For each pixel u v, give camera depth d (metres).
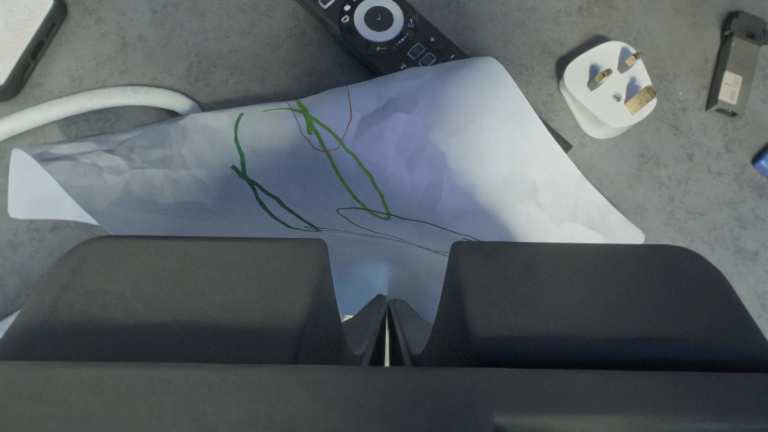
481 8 0.327
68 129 0.293
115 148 0.233
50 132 0.292
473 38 0.322
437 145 0.267
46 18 0.296
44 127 0.292
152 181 0.223
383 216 0.255
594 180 0.303
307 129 0.257
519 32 0.325
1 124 0.280
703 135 0.314
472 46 0.320
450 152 0.269
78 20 0.310
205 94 0.302
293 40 0.314
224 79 0.306
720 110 0.314
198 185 0.231
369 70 0.312
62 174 0.213
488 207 0.269
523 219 0.270
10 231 0.277
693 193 0.304
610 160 0.307
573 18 0.329
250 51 0.311
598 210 0.279
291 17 0.318
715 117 0.318
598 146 0.308
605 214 0.279
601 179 0.303
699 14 0.335
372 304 0.127
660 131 0.313
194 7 0.316
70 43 0.306
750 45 0.318
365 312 0.116
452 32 0.322
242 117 0.257
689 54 0.328
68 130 0.292
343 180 0.258
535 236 0.266
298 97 0.305
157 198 0.217
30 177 0.257
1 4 0.296
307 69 0.310
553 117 0.311
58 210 0.272
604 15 0.331
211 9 0.316
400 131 0.264
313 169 0.255
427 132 0.266
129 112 0.297
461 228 0.261
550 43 0.324
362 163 0.260
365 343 0.086
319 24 0.318
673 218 0.300
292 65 0.310
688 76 0.324
